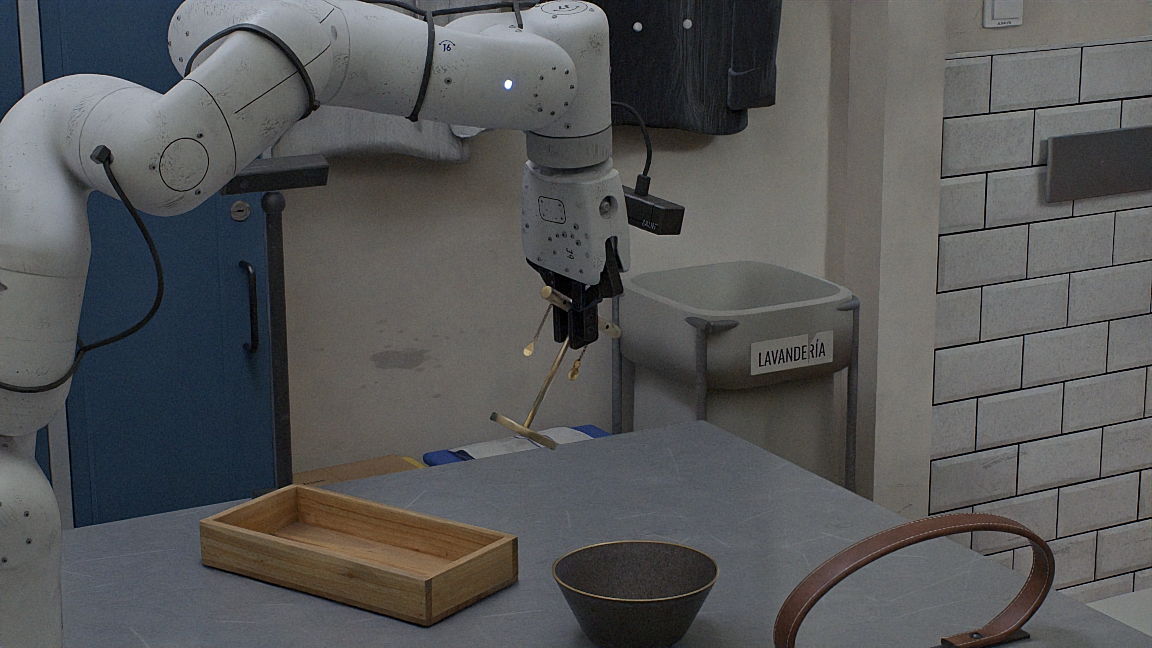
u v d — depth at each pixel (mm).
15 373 1621
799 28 3634
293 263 3280
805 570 2327
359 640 2152
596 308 2005
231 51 1600
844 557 1992
